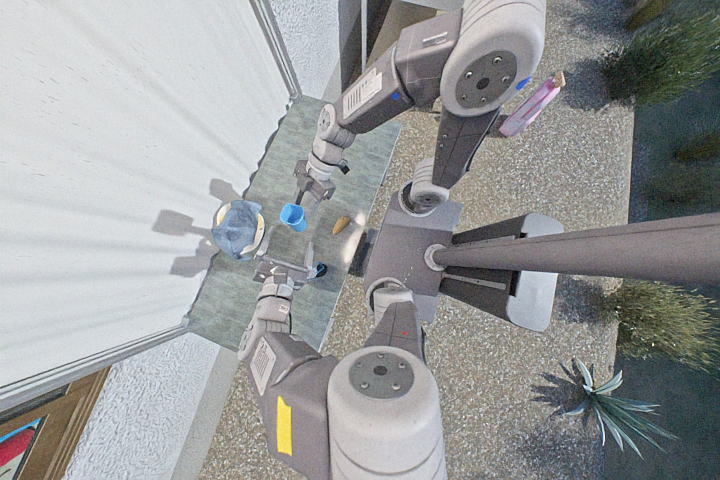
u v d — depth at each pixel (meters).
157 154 0.487
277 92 0.832
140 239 0.517
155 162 0.489
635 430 1.102
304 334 0.765
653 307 1.213
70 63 0.318
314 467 0.106
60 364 0.433
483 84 0.162
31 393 0.379
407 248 0.525
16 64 0.274
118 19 0.354
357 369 0.129
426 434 0.087
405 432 0.083
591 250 0.144
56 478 0.514
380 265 0.518
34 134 0.311
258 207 0.738
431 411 0.094
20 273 0.343
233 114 0.669
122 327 0.557
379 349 0.158
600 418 1.264
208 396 1.126
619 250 0.127
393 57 0.182
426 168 0.407
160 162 0.499
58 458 0.518
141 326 0.610
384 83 0.203
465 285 0.400
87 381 0.533
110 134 0.391
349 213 0.847
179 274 0.700
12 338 0.359
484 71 0.152
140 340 0.594
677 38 1.415
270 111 0.845
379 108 0.228
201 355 0.971
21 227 0.324
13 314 0.351
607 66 1.826
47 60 0.298
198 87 0.533
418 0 1.076
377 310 0.376
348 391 0.108
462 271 0.431
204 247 0.743
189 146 0.564
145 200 0.504
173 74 0.469
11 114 0.283
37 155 0.321
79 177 0.377
